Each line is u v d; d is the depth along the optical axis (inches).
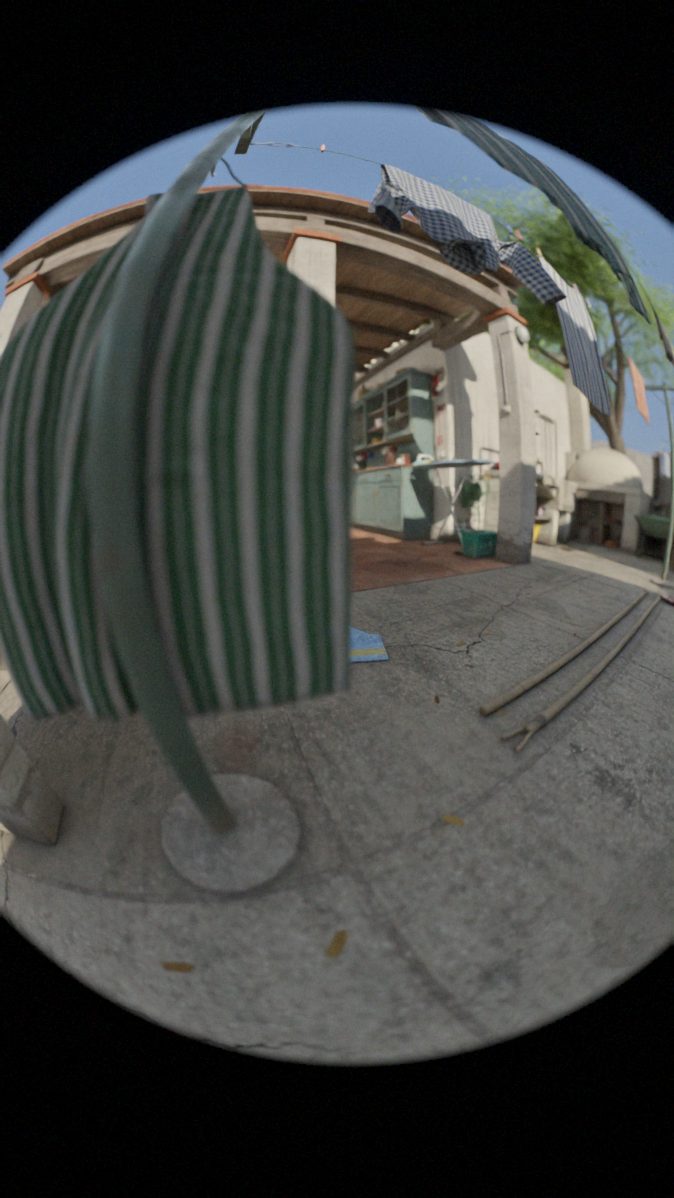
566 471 158.48
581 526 141.18
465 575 74.04
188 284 6.94
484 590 61.93
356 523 174.07
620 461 119.06
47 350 4.93
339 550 13.30
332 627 14.14
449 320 93.54
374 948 6.68
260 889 10.12
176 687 11.59
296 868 11.95
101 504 7.15
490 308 62.12
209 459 10.02
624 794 12.05
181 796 15.24
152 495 9.45
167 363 8.06
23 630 7.67
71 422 6.90
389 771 19.98
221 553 11.19
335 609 13.97
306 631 13.63
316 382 10.80
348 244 39.32
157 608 10.55
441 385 110.55
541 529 134.26
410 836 14.26
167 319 7.33
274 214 29.37
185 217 5.05
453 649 38.21
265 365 9.74
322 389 11.00
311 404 11.02
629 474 116.03
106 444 6.69
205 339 8.32
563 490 120.89
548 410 139.57
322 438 11.64
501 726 23.42
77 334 5.72
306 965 5.44
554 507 124.85
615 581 66.48
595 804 12.56
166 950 3.99
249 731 24.04
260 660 13.02
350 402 11.65
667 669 24.59
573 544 134.76
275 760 20.95
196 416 9.30
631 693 22.98
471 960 4.85
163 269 6.64
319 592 13.41
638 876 4.93
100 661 9.80
